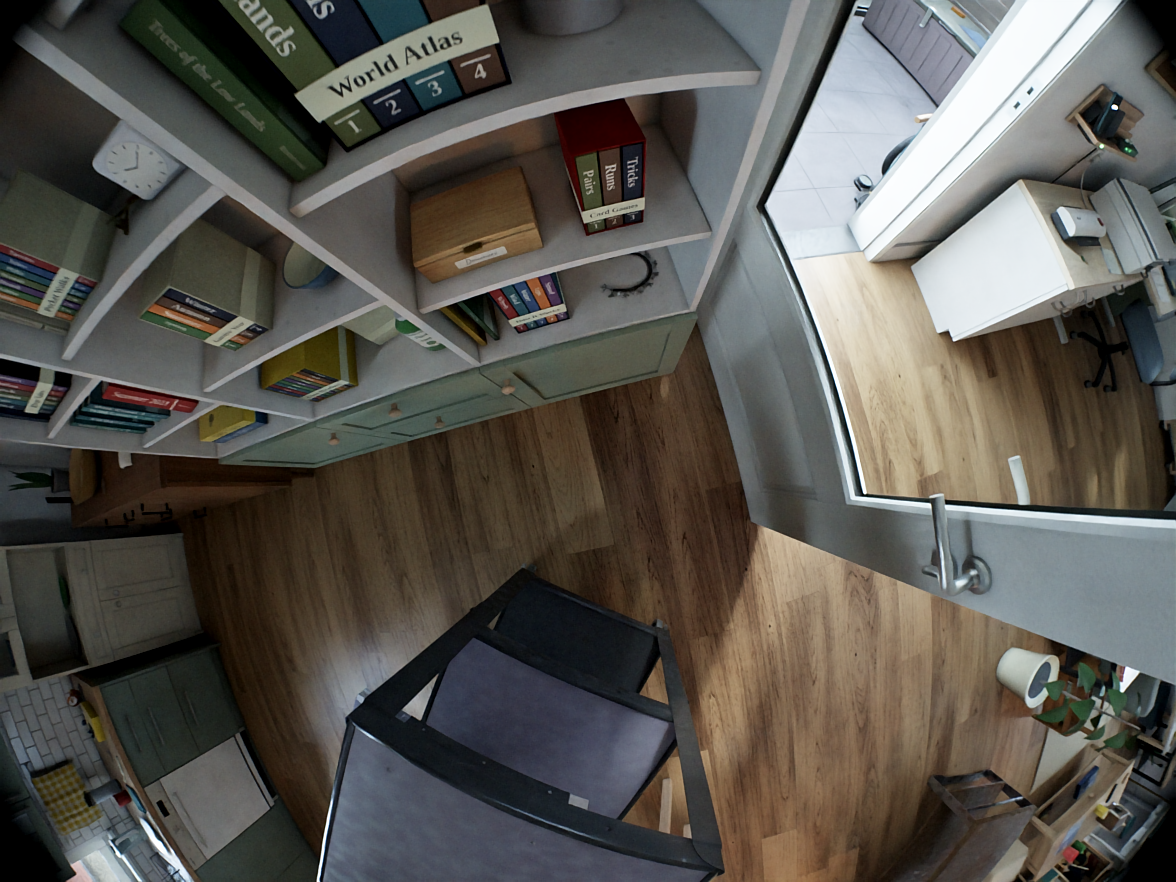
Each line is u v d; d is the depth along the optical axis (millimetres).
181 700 1127
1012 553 259
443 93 267
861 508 593
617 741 692
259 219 521
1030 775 882
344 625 1478
